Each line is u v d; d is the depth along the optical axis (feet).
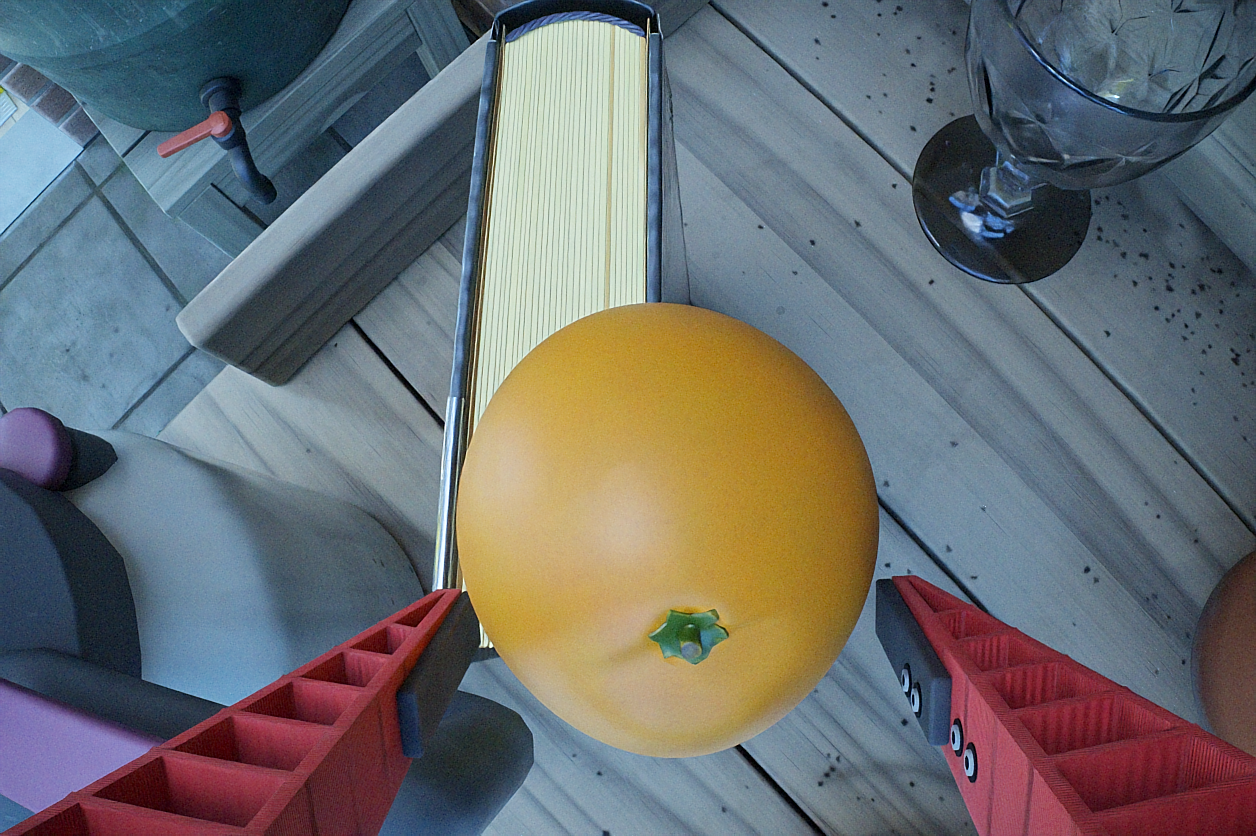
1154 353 1.288
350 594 1.023
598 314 0.383
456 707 0.922
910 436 1.301
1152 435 1.272
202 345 1.154
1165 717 0.253
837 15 1.407
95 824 0.228
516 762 0.788
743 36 1.415
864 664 1.257
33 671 0.584
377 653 0.346
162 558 0.770
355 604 1.028
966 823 1.210
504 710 0.884
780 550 0.331
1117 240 1.318
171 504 0.810
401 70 4.656
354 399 1.373
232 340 1.193
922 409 1.305
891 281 1.337
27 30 2.584
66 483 0.762
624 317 0.370
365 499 1.348
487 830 1.262
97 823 0.227
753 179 1.377
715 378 0.344
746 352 0.360
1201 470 1.265
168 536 0.786
